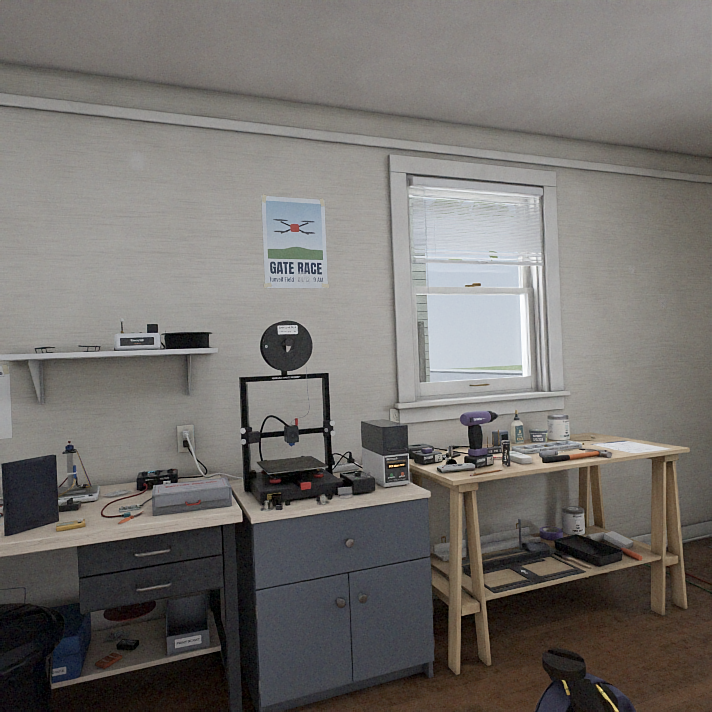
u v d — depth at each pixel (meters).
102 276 2.205
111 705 1.972
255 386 2.423
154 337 2.045
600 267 3.152
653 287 3.301
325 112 2.556
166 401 2.288
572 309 3.074
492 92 2.488
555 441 2.788
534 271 3.038
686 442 3.387
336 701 1.943
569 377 3.061
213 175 2.368
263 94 2.421
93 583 1.615
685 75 2.402
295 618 1.857
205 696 2.003
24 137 2.111
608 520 3.153
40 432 2.119
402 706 1.901
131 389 2.239
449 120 2.772
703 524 3.411
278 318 2.464
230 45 2.034
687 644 2.219
